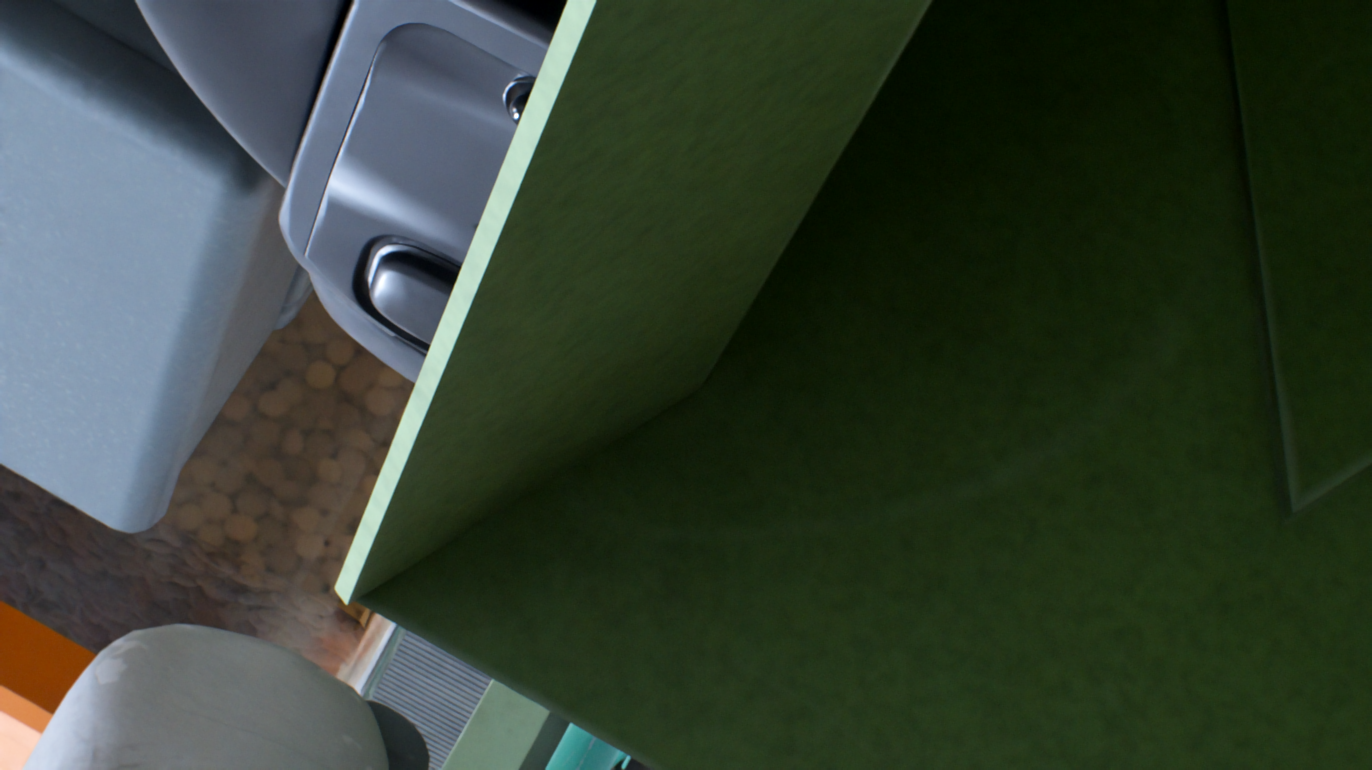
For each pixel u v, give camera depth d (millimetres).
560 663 175
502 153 263
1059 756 180
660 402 181
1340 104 205
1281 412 193
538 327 150
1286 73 205
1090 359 192
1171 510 189
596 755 1332
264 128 275
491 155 264
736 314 174
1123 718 182
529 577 177
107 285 402
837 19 138
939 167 196
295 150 276
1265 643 187
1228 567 189
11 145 383
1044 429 189
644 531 180
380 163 269
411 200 270
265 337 477
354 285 279
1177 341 194
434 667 3249
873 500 185
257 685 110
